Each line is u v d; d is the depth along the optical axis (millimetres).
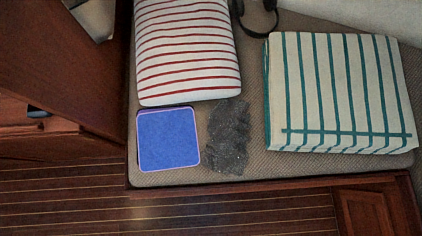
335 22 901
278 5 918
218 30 742
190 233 1230
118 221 1249
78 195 1286
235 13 841
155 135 756
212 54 715
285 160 737
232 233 1228
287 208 1256
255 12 877
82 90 553
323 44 739
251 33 818
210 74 703
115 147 858
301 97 690
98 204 1273
